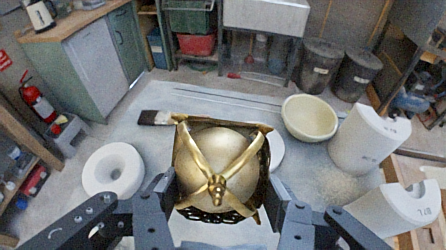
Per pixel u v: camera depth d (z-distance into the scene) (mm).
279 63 2200
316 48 1627
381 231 255
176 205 110
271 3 1403
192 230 349
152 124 523
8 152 977
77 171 1268
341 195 399
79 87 1252
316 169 447
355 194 399
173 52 1992
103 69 1447
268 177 117
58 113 1545
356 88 1725
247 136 152
